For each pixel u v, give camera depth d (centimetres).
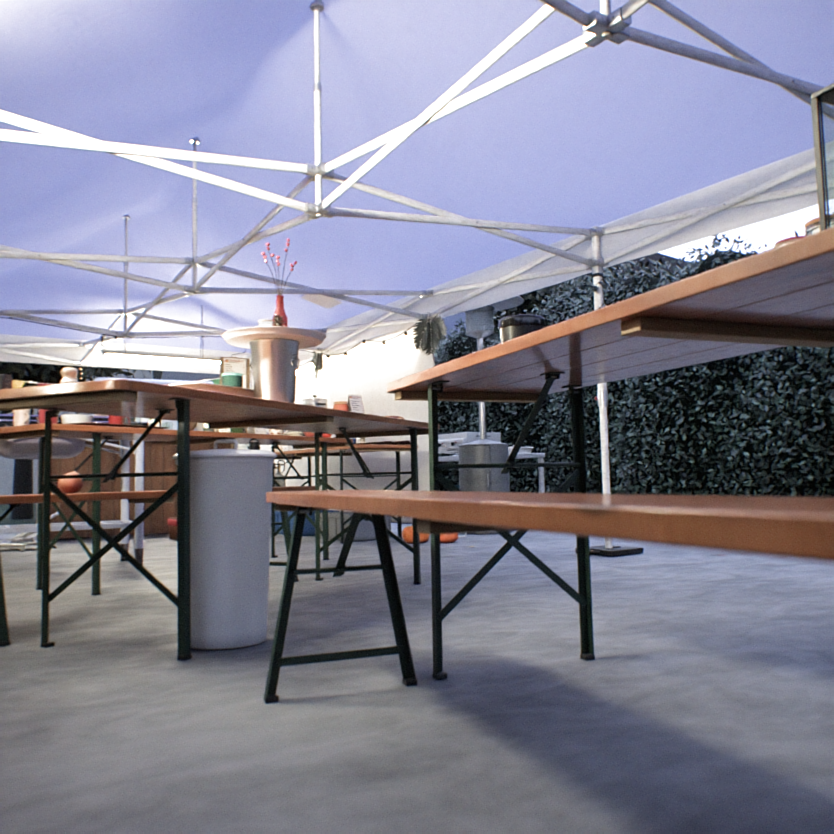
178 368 929.6
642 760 136.3
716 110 379.7
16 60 329.3
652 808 116.6
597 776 129.6
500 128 435.7
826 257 91.4
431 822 113.6
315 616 289.2
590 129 414.7
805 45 330.4
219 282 773.5
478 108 426.4
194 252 552.5
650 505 64.5
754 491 876.4
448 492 143.3
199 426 800.1
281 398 281.9
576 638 239.9
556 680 191.2
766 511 50.7
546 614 282.7
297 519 182.5
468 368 178.1
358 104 455.3
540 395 193.1
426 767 135.4
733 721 156.4
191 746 148.7
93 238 727.6
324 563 474.2
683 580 363.7
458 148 465.4
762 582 351.0
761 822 111.0
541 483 770.7
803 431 842.6
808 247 91.7
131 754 144.9
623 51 358.3
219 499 235.4
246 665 213.9
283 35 423.4
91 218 618.2
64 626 279.1
